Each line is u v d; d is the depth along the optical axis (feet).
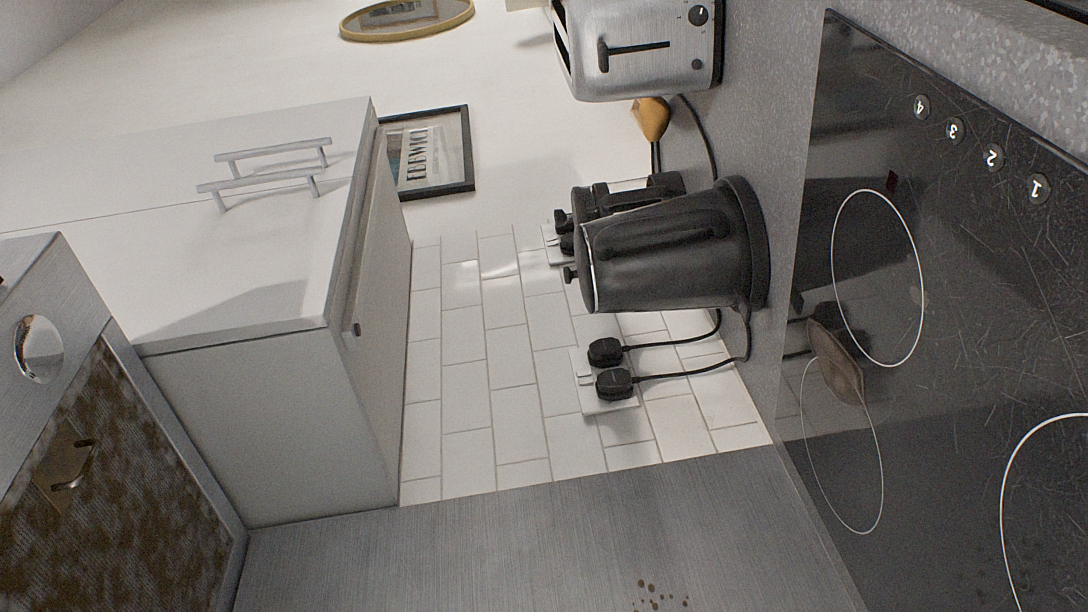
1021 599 1.511
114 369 2.270
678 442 3.188
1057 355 1.295
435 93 7.089
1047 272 1.287
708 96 3.228
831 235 2.158
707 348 3.656
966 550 1.695
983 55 1.389
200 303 2.587
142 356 2.481
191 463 2.643
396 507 3.113
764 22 2.448
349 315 2.706
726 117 3.024
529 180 5.398
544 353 3.763
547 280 4.285
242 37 9.621
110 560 2.095
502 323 4.003
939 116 1.531
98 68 9.235
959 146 1.480
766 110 2.564
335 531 2.988
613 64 2.875
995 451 1.524
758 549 2.711
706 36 2.840
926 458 1.814
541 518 2.930
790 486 2.920
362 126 3.755
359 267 2.967
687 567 2.684
